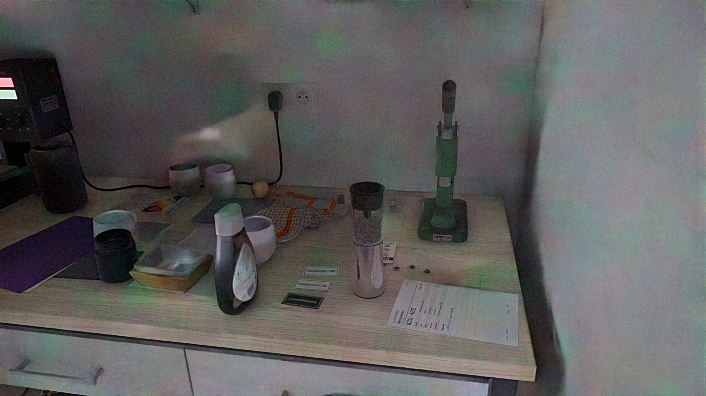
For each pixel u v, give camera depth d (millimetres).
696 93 405
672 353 423
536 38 1182
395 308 883
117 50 1391
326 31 1266
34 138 1320
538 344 1004
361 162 1386
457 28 1206
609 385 575
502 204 1280
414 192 1368
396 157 1361
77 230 1200
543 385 936
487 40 1204
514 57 1207
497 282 951
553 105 979
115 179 1520
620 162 577
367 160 1380
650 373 465
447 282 956
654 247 471
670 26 461
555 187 921
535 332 1043
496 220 1196
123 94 1441
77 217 1268
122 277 976
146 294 944
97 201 1365
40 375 939
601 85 667
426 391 828
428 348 785
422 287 941
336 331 829
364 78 1294
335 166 1405
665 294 442
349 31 1255
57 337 942
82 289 965
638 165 521
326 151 1393
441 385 817
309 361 856
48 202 1265
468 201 1303
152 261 985
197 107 1413
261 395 902
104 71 1423
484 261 1023
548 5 1090
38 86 1308
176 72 1384
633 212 529
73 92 1468
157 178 1530
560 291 839
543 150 1060
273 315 874
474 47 1215
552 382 863
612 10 636
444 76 1255
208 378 910
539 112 1133
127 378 950
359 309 883
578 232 745
